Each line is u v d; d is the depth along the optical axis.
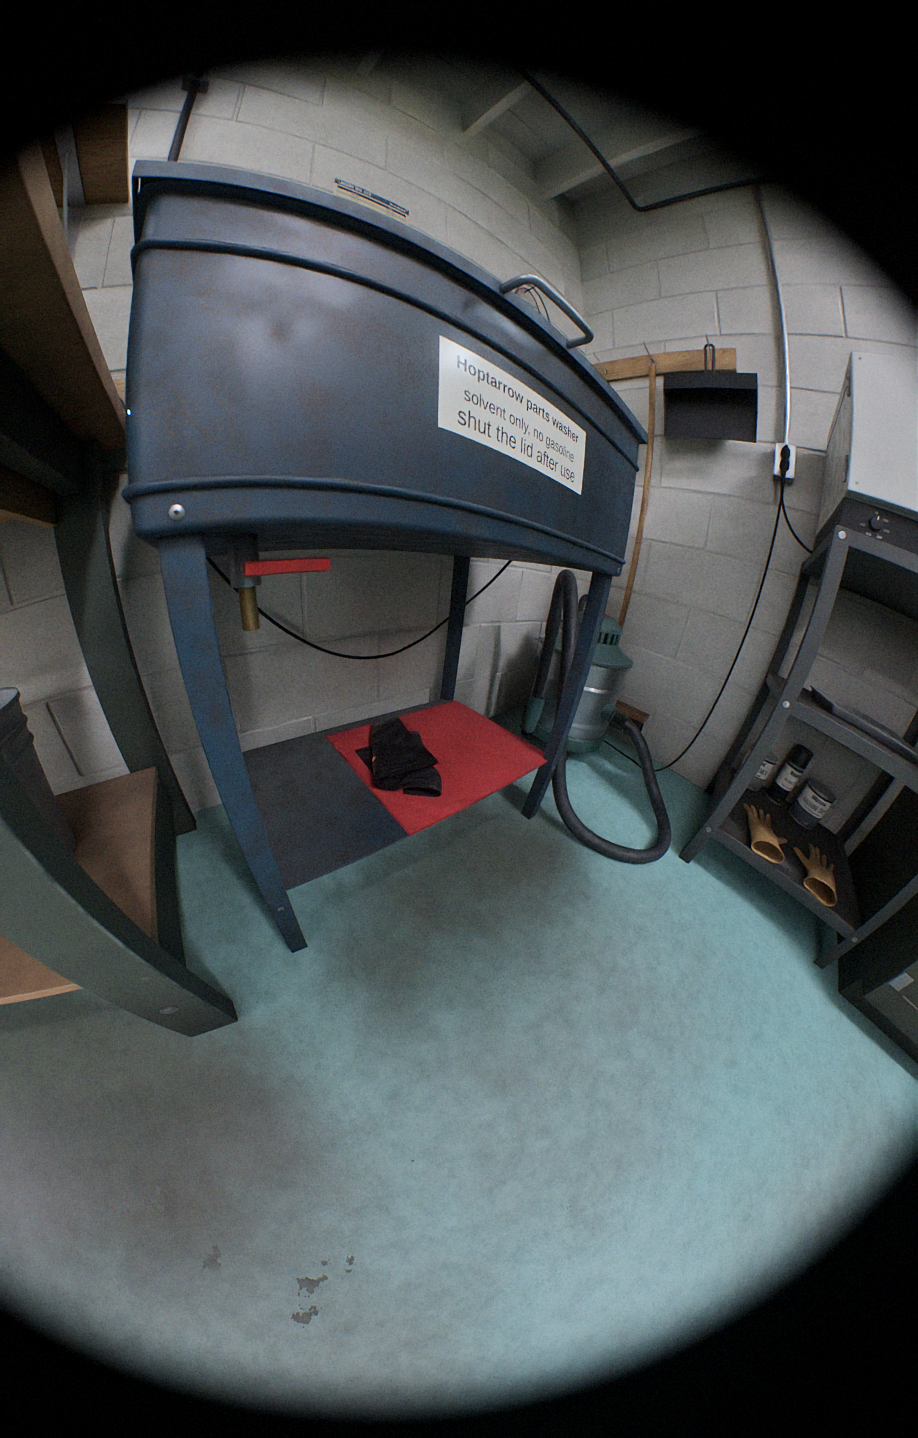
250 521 0.169
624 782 0.887
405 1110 0.263
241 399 0.122
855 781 0.326
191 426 0.118
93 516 0.328
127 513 0.396
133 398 0.092
